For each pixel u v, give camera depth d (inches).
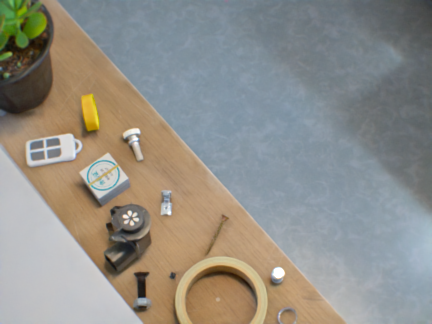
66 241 27.93
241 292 30.44
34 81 31.28
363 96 67.84
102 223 31.53
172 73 68.70
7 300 27.07
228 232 31.39
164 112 67.19
